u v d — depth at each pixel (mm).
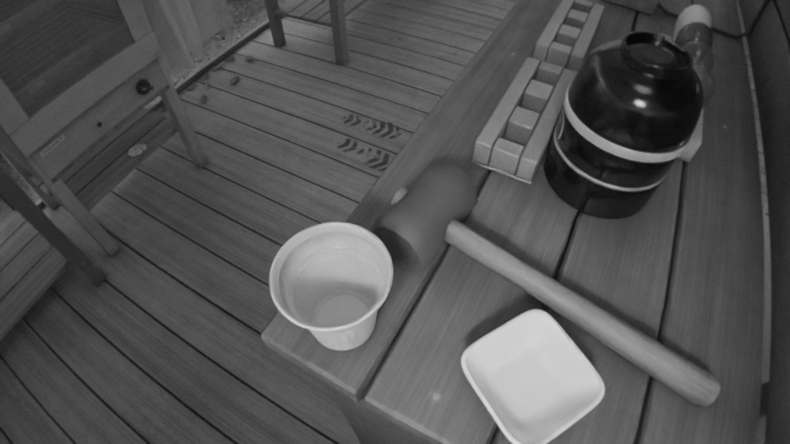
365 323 314
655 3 693
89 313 1286
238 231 1486
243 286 1351
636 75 325
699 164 477
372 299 365
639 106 325
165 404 1116
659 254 401
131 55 1178
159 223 1513
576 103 373
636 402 316
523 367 332
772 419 285
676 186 456
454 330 359
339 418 1103
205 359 1201
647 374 329
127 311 1294
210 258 1418
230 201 1571
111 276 1374
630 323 358
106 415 1088
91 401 1110
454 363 342
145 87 1262
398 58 2138
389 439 587
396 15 2429
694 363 332
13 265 1236
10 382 1127
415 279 390
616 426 305
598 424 307
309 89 1987
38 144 1017
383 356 355
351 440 1068
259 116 1874
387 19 2399
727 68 614
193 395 1135
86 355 1197
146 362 1191
